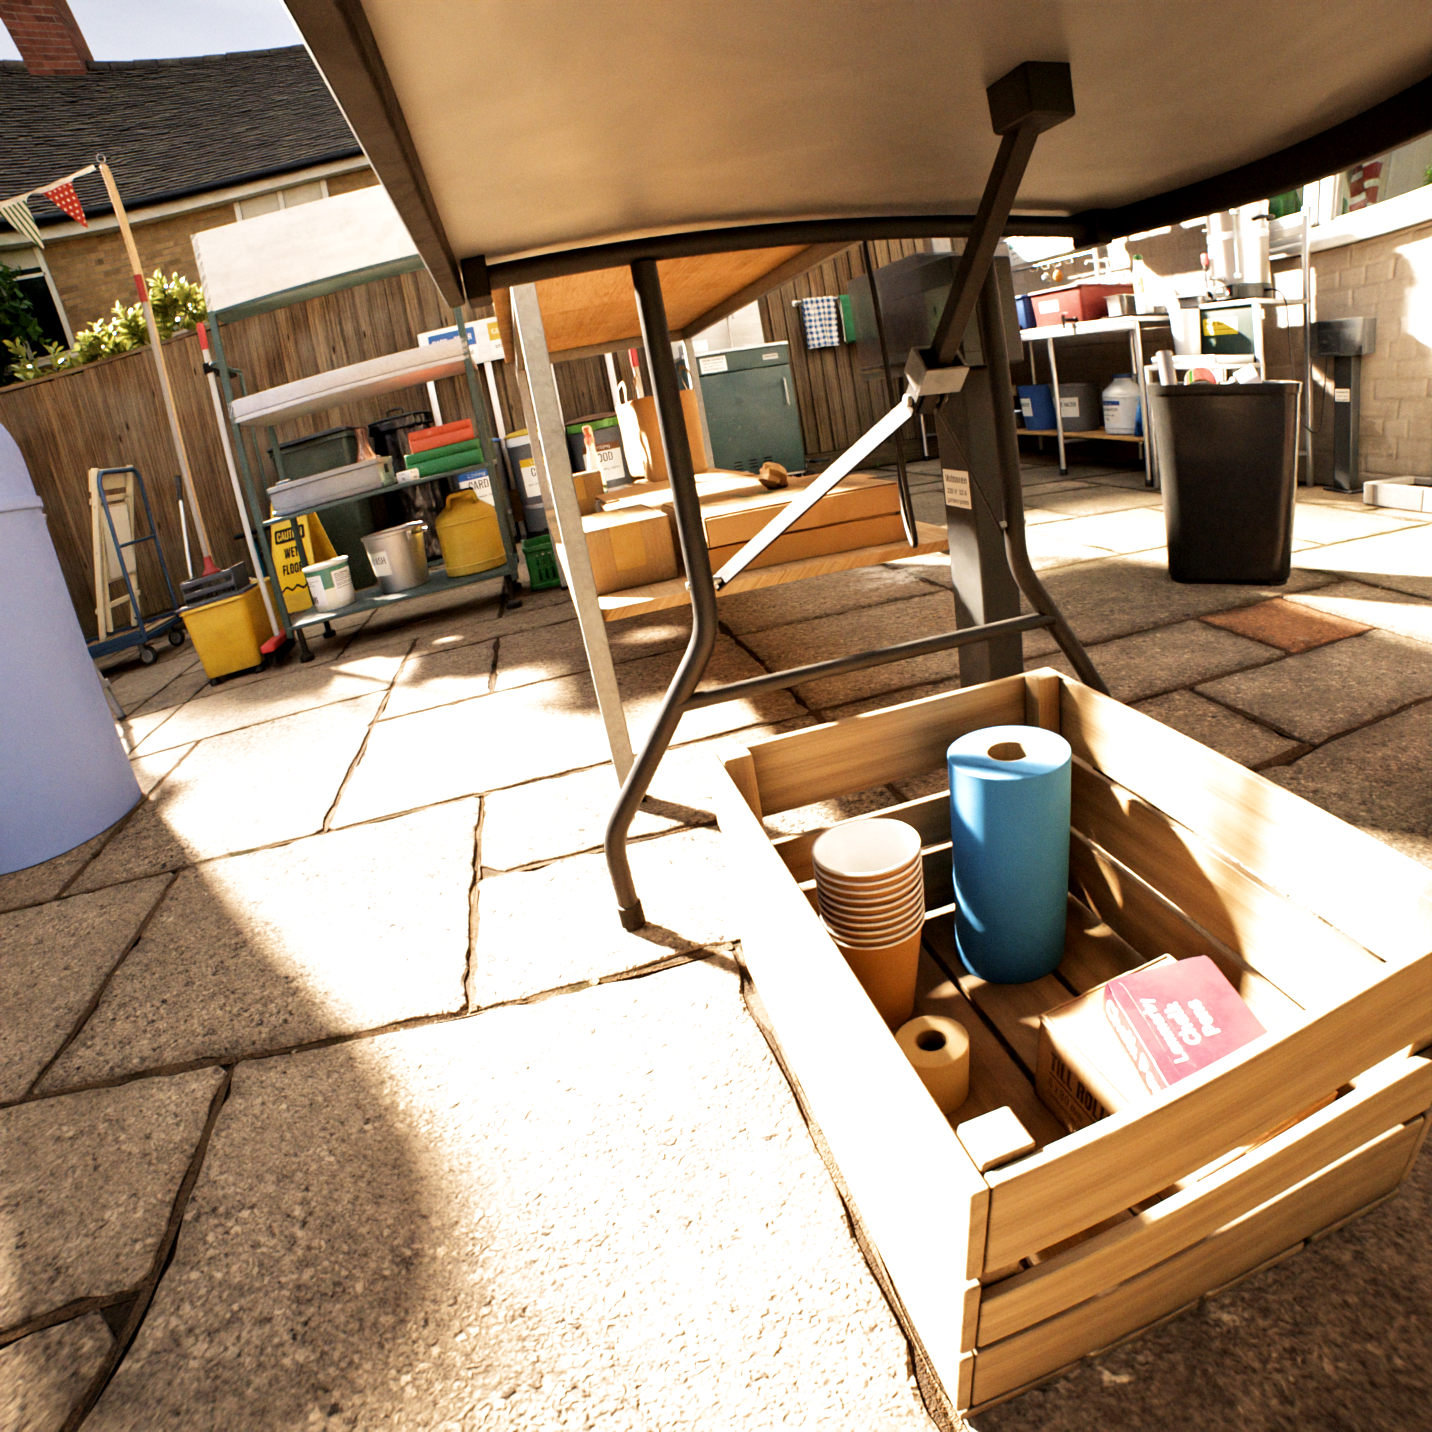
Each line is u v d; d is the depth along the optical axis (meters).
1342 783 0.930
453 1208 0.601
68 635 1.492
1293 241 2.728
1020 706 0.798
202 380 4.167
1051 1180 0.301
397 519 4.385
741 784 0.725
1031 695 0.782
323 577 2.747
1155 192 0.664
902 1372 0.424
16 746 1.365
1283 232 2.631
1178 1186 0.425
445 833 1.274
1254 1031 0.468
